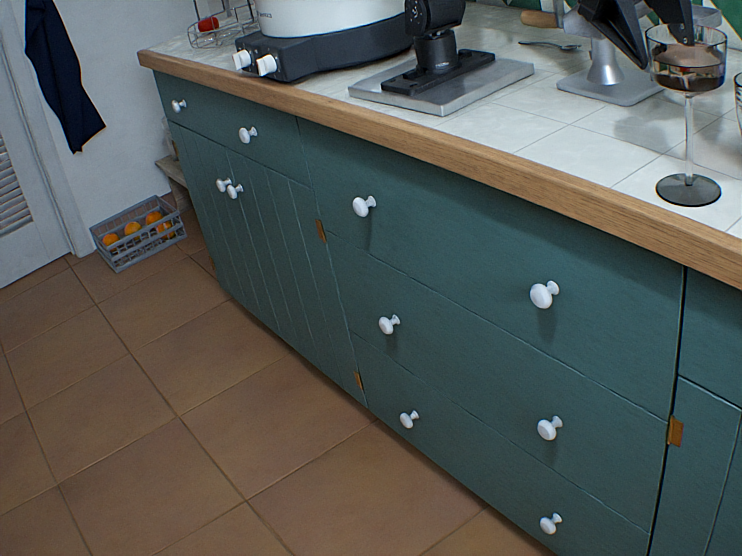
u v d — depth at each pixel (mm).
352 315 1514
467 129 958
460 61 1104
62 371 2196
